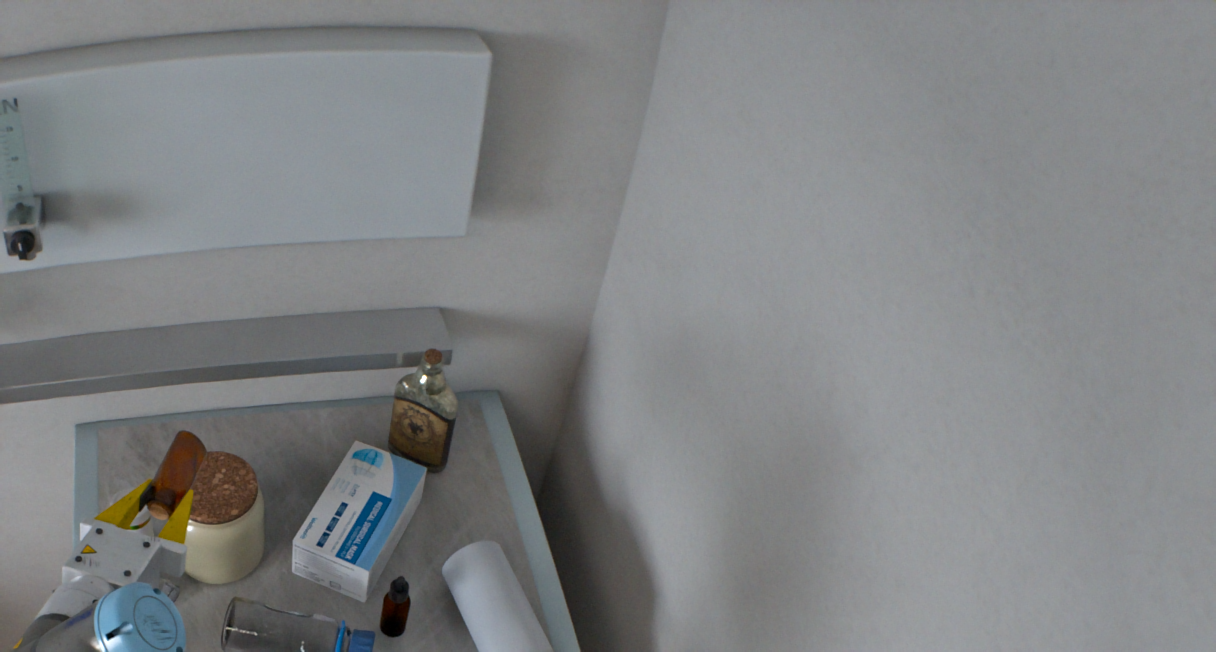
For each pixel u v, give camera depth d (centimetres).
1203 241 34.8
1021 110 44.2
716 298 98.5
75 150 96.2
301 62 90.4
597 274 127.8
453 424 128.4
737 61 80.6
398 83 93.6
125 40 92.0
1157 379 38.5
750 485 97.6
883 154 62.0
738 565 102.2
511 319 134.1
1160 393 38.5
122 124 94.3
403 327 128.4
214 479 119.1
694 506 111.6
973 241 53.6
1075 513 47.8
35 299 121.4
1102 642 45.7
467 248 122.6
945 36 48.8
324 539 122.1
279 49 89.7
